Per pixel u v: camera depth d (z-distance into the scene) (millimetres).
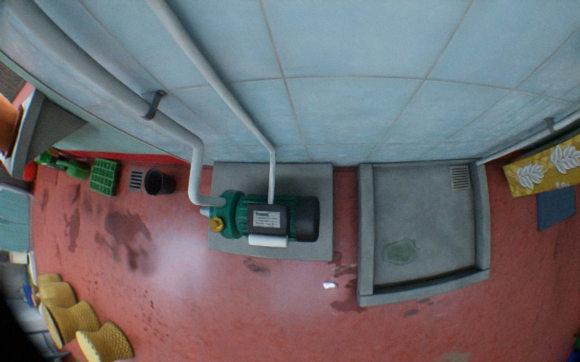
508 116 340
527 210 662
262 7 160
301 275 687
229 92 278
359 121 402
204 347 548
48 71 148
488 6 125
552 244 550
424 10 152
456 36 174
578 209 565
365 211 691
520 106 291
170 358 490
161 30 165
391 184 777
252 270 700
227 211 518
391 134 469
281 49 216
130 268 682
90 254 689
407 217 726
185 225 771
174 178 850
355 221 750
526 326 392
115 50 172
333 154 641
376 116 379
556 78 181
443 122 393
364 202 702
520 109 303
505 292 532
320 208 691
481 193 668
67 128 293
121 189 842
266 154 650
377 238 709
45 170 939
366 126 426
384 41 199
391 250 687
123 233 753
